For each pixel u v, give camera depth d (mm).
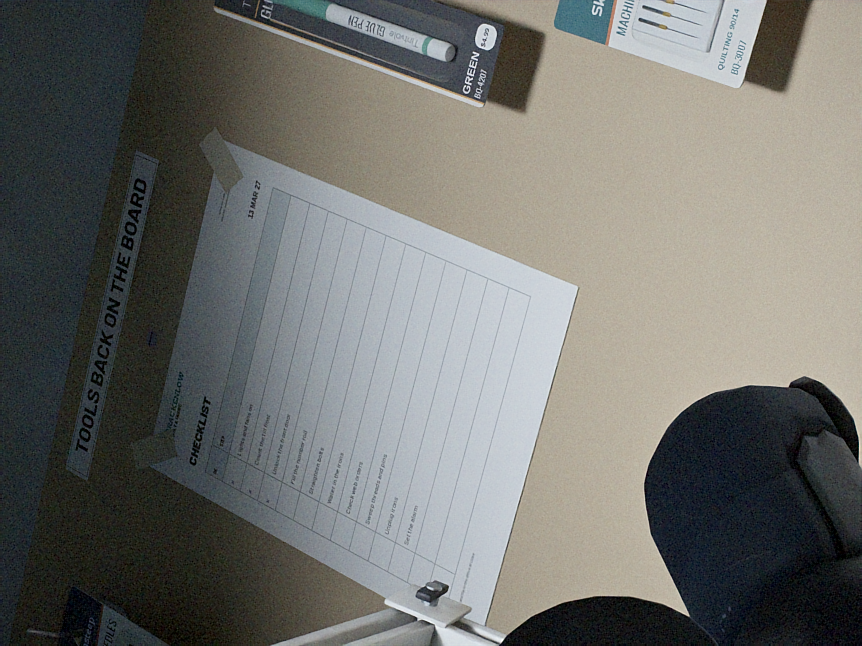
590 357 1135
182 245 1320
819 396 173
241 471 1294
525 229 1158
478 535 1183
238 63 1286
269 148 1273
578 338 1139
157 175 1332
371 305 1225
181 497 1329
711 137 1084
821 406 171
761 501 159
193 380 1316
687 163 1093
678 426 170
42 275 1426
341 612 1250
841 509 158
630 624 136
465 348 1184
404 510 1215
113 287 1360
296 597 1271
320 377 1251
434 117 1194
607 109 1122
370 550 1232
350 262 1234
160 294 1334
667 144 1100
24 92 1431
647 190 1109
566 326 1141
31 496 1440
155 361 1339
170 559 1337
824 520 157
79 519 1388
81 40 1394
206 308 1307
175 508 1332
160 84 1328
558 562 1152
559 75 1141
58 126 1411
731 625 157
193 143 1312
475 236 1179
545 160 1148
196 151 1310
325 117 1244
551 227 1147
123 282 1354
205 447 1312
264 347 1278
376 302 1223
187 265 1318
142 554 1352
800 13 1050
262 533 1287
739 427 166
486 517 1179
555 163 1144
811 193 1050
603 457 1132
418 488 1208
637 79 1110
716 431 166
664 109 1101
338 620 1251
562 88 1140
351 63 1231
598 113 1126
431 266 1197
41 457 1432
